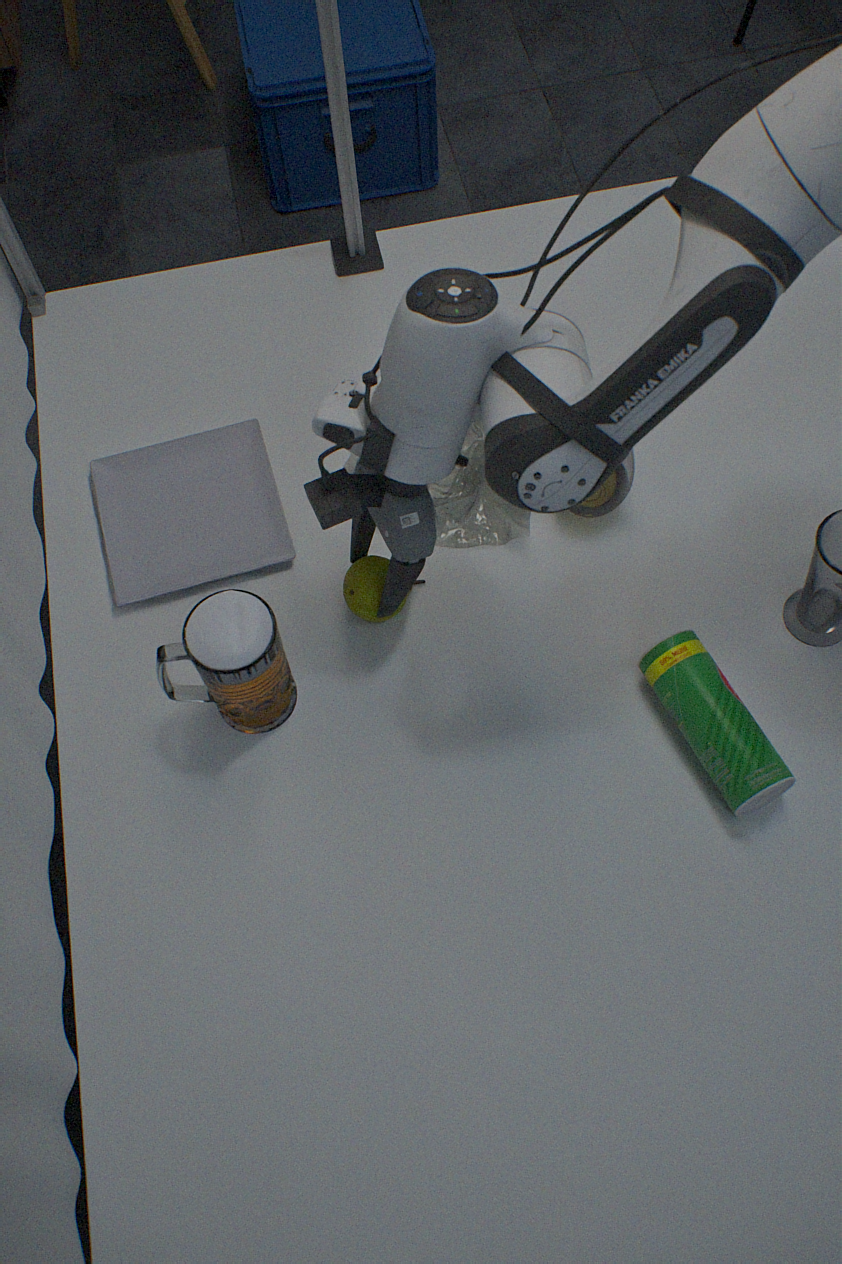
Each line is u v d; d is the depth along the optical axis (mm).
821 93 740
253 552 1235
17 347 1347
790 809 1083
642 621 1184
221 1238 935
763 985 1010
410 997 1018
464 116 2716
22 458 1267
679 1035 993
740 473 1264
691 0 2885
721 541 1224
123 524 1258
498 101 2736
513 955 1032
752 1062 981
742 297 783
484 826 1089
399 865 1075
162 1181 957
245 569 1212
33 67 2874
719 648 1165
